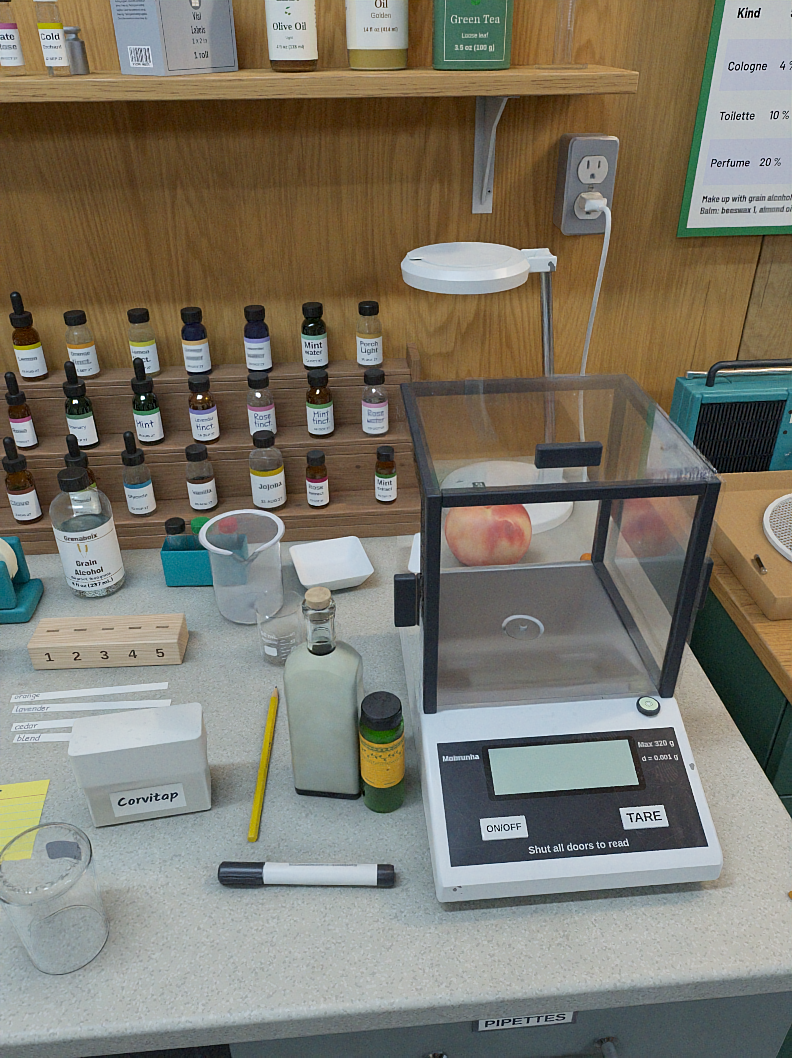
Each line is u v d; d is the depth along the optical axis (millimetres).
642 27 905
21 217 952
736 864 605
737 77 913
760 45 899
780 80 919
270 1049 581
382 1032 582
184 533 963
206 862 610
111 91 764
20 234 961
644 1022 606
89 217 958
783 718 795
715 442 1062
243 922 569
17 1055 512
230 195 958
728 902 579
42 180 933
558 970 539
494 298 1049
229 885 593
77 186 940
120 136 917
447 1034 591
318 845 621
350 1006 521
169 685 771
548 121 946
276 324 1042
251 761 692
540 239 1015
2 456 959
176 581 899
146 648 783
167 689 767
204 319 1031
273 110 916
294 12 787
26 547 954
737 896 583
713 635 934
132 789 620
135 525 951
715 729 719
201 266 997
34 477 976
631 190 994
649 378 1126
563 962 543
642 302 1068
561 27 898
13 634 837
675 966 541
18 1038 506
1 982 535
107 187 943
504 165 967
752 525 992
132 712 625
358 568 921
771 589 837
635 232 1021
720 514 1014
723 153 954
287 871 587
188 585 903
